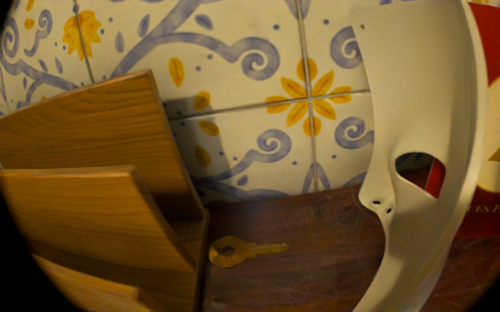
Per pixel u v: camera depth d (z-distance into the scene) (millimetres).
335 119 177
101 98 125
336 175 200
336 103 171
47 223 110
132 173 93
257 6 141
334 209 177
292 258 142
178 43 147
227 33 147
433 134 98
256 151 184
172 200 161
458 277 94
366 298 98
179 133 175
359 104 173
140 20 138
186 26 143
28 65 138
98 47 142
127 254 119
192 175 192
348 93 170
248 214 184
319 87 166
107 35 139
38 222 111
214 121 172
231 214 186
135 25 139
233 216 184
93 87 122
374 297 93
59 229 112
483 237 111
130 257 120
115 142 139
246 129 176
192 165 187
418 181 183
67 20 129
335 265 132
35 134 132
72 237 115
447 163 82
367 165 198
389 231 126
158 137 139
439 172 112
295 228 166
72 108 126
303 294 116
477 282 83
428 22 91
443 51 87
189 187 157
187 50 149
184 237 155
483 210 105
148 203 100
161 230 106
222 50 151
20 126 128
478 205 106
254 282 128
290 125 177
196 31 145
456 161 76
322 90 167
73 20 130
